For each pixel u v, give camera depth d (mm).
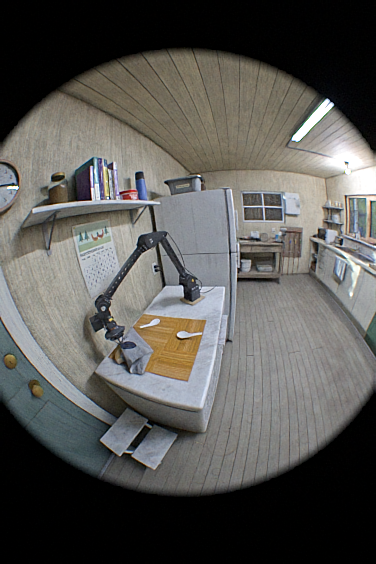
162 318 900
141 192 964
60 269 530
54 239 487
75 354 548
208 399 537
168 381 489
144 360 570
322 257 2109
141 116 707
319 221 2329
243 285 2914
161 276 1574
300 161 1473
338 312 1430
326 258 1956
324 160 1088
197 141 1342
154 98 508
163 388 457
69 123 332
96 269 759
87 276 694
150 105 583
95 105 398
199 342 680
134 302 1114
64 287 551
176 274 1472
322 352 1016
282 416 609
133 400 537
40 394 233
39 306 406
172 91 453
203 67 232
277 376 1020
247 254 3206
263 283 2851
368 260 998
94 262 743
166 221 1299
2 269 239
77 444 254
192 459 438
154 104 579
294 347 1269
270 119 680
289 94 285
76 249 618
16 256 302
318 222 2349
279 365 1132
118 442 377
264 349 1399
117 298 931
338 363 765
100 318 609
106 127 595
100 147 623
